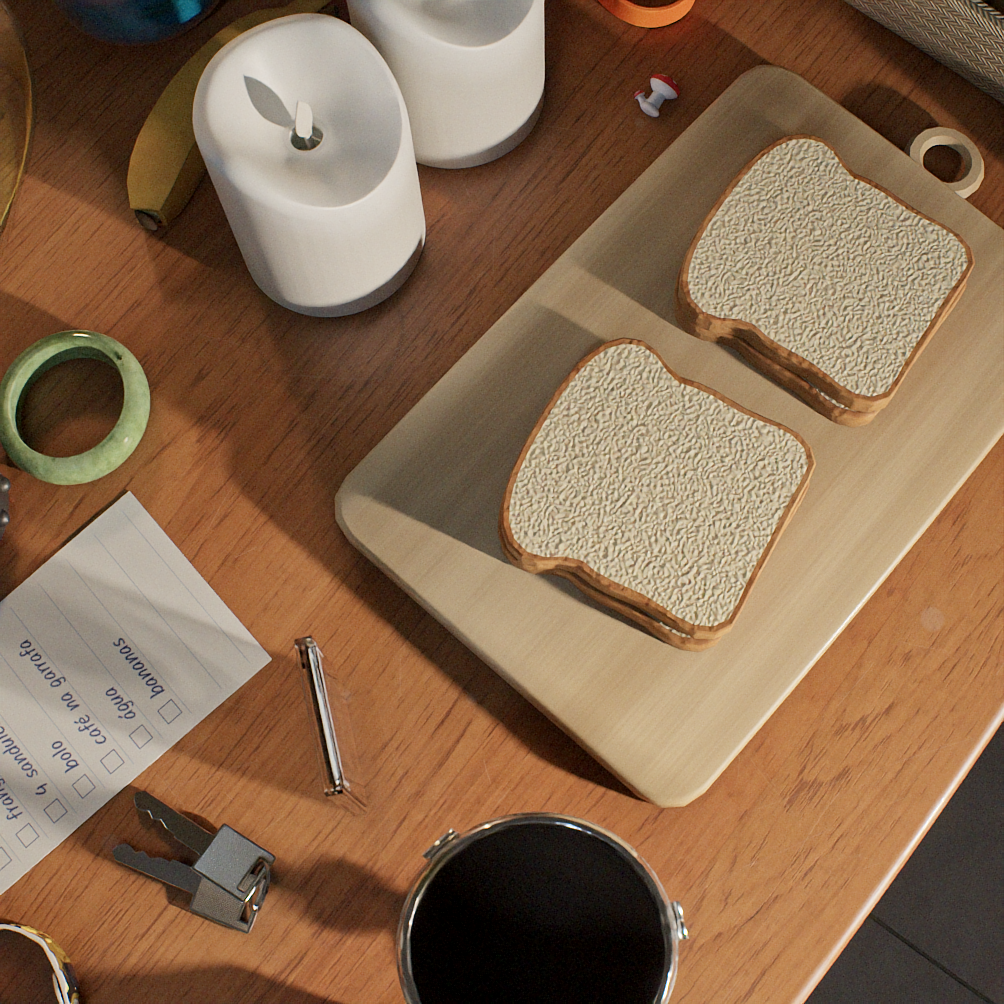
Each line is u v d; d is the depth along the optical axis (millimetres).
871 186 705
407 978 480
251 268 717
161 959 646
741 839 658
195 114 627
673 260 724
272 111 655
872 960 1362
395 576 682
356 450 713
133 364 710
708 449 668
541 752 671
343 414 719
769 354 689
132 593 694
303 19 636
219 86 630
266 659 684
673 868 654
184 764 671
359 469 696
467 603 677
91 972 644
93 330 734
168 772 670
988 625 683
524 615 675
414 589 679
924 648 681
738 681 664
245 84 641
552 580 679
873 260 694
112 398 723
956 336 710
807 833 658
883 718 672
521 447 697
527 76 709
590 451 669
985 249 723
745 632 671
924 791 662
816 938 644
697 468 666
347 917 650
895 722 671
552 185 752
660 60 773
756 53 773
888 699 674
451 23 665
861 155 739
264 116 653
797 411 700
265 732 675
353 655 685
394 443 699
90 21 742
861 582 676
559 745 671
